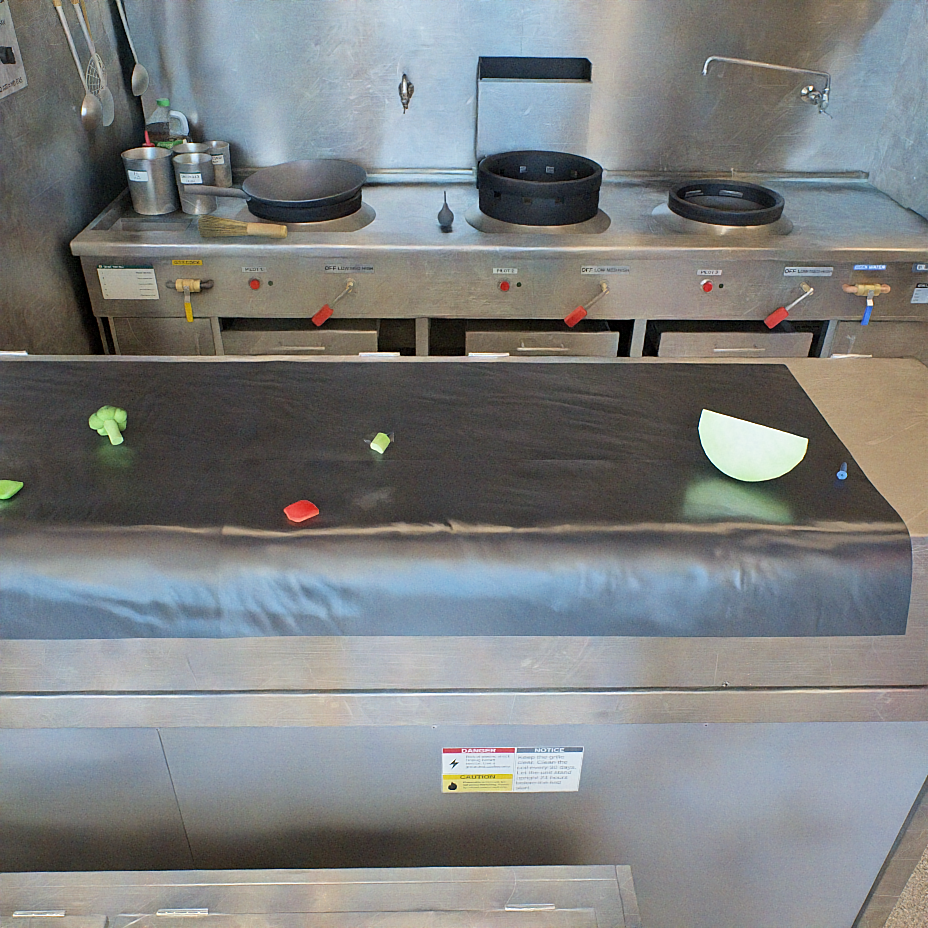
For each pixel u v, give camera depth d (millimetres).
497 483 1019
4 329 2217
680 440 1105
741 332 2835
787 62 3142
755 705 1095
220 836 1252
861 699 1094
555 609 940
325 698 1070
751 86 3185
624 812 1241
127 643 1017
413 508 969
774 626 951
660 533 945
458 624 940
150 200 2896
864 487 1024
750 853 1306
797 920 1416
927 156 2965
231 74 3123
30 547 920
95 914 1053
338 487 1008
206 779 1178
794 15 3057
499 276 2684
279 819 1232
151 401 1167
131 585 922
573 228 2798
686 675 1069
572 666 1056
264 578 924
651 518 959
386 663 1045
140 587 923
